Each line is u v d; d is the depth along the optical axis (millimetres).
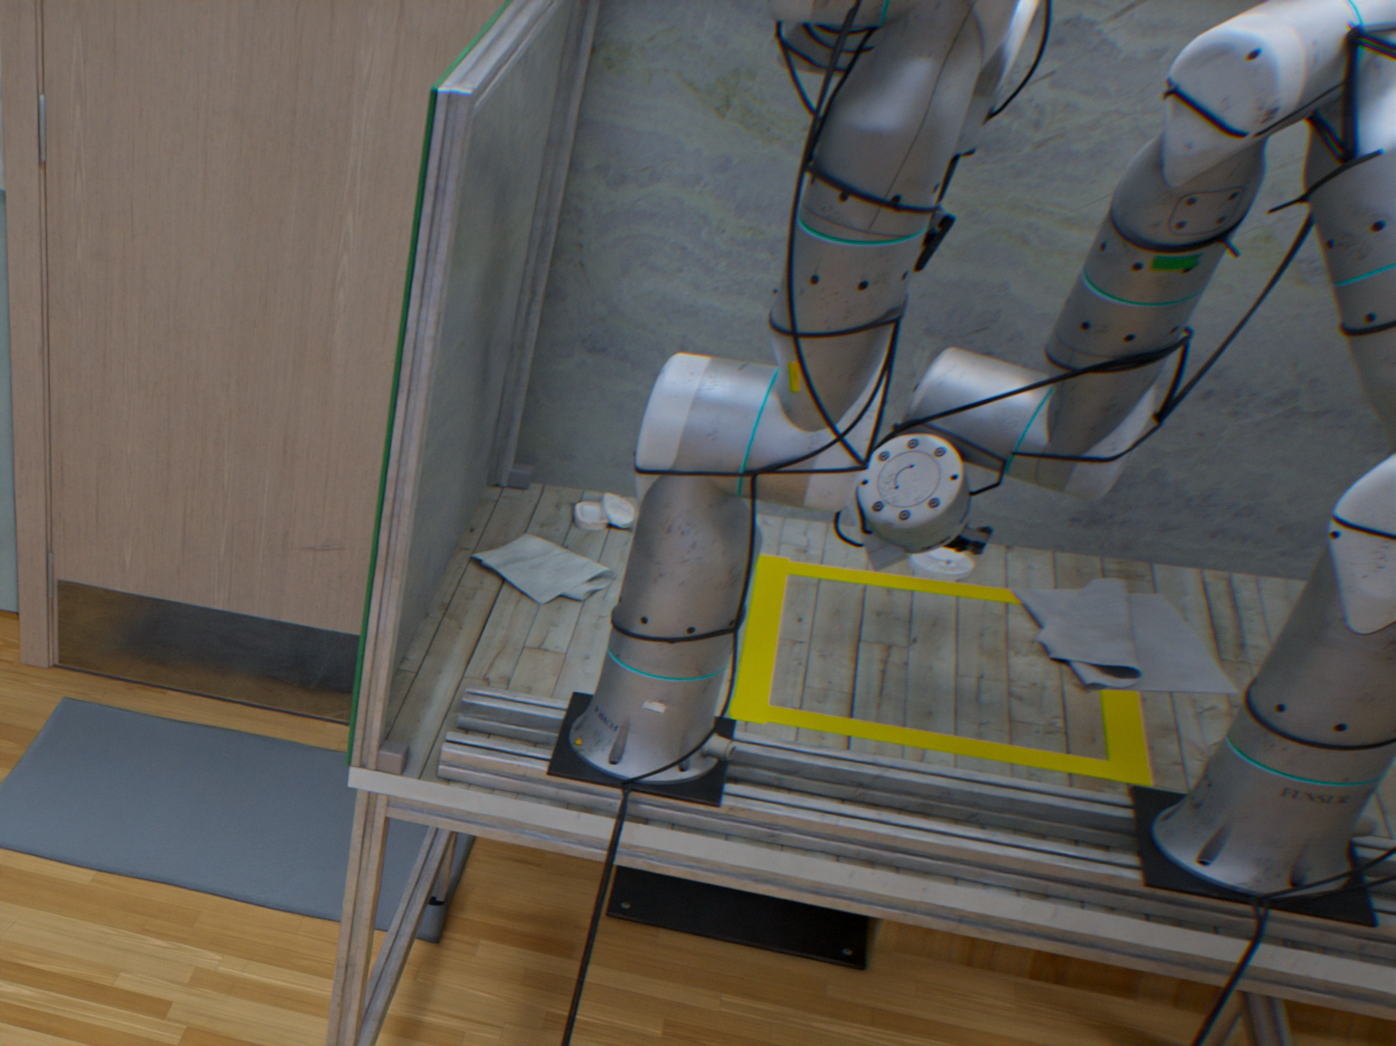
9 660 3719
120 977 2906
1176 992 2919
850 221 1525
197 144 2982
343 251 3001
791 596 2337
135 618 3566
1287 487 2310
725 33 2213
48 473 3438
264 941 2990
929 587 2357
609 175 2341
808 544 2455
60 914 3037
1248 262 2186
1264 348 2231
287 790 3351
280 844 3210
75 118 3027
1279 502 2323
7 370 3338
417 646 2223
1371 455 2264
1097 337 1754
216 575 3445
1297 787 1707
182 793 3336
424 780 1982
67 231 3144
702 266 2367
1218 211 1637
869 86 1478
